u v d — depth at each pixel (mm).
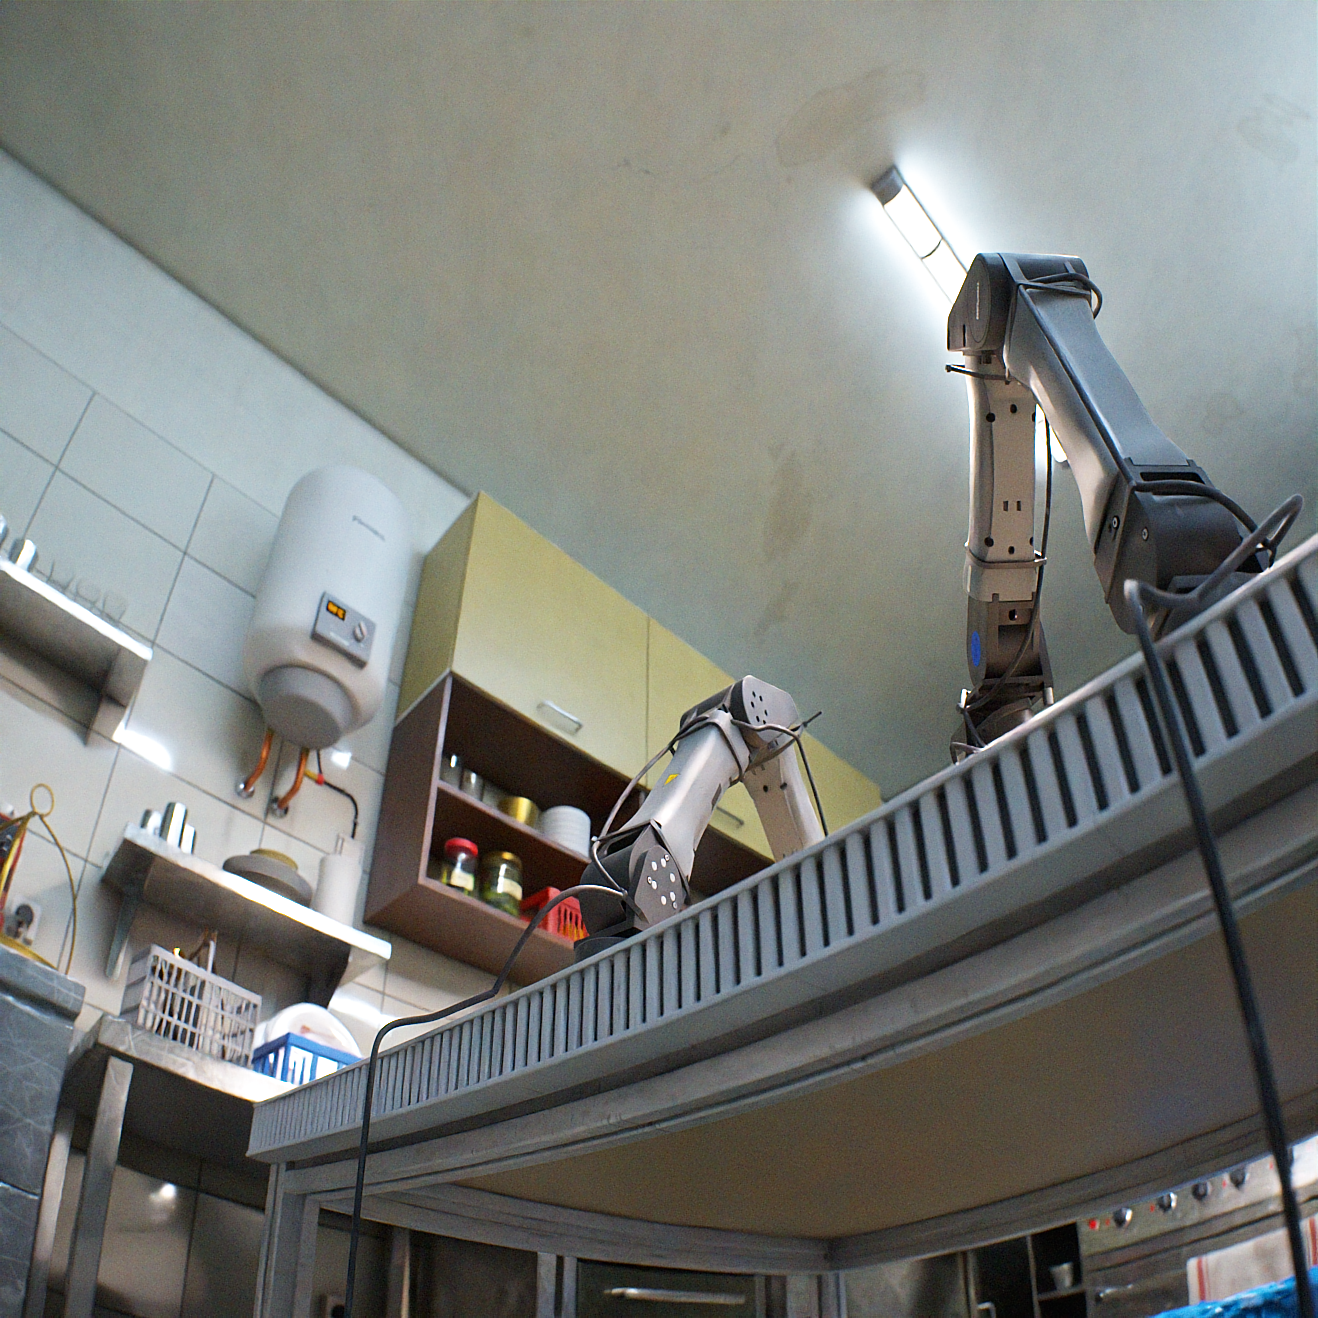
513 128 2157
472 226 2345
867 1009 362
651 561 3265
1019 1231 1042
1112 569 460
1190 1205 2057
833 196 2298
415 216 2314
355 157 2182
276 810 2050
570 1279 1455
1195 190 2211
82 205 2180
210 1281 1483
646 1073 459
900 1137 710
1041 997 332
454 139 2168
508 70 2050
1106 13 1901
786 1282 1758
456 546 2562
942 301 2516
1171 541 413
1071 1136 787
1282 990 517
